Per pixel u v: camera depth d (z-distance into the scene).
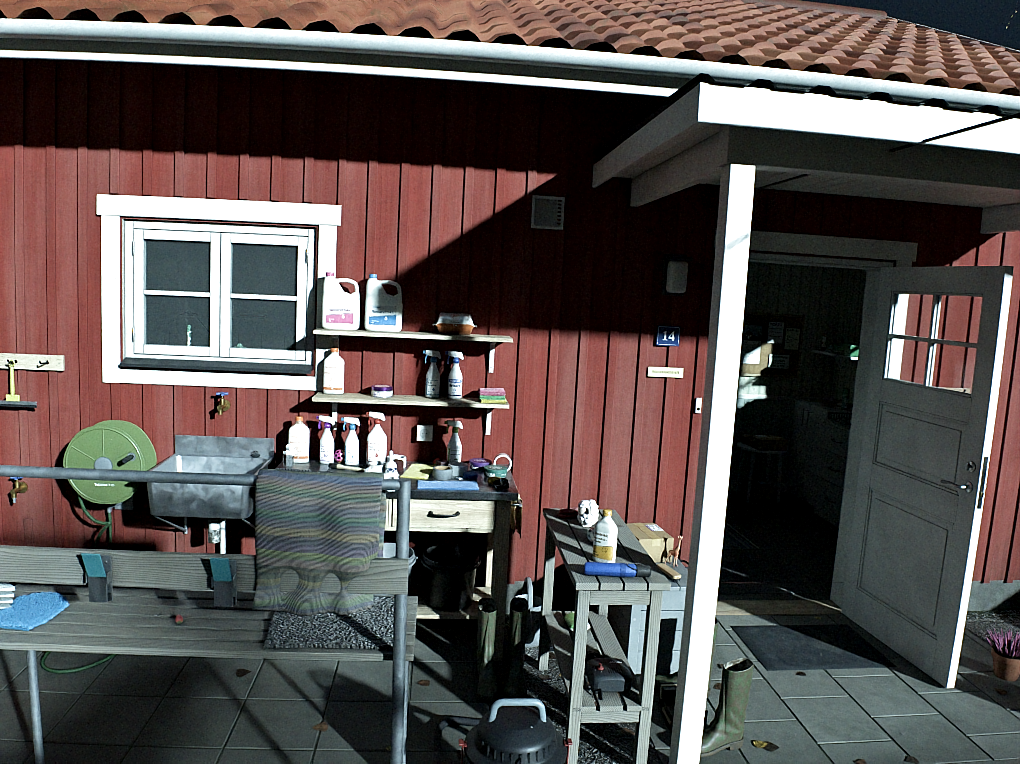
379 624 2.308
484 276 3.919
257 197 3.767
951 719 3.231
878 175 2.521
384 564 2.033
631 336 4.028
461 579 3.675
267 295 3.857
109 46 3.042
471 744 2.372
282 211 3.769
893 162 2.520
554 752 2.340
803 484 6.739
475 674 3.499
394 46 3.044
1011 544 4.399
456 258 3.894
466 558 3.894
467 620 4.069
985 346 3.340
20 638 2.075
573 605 4.198
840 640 3.990
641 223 3.955
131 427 3.761
